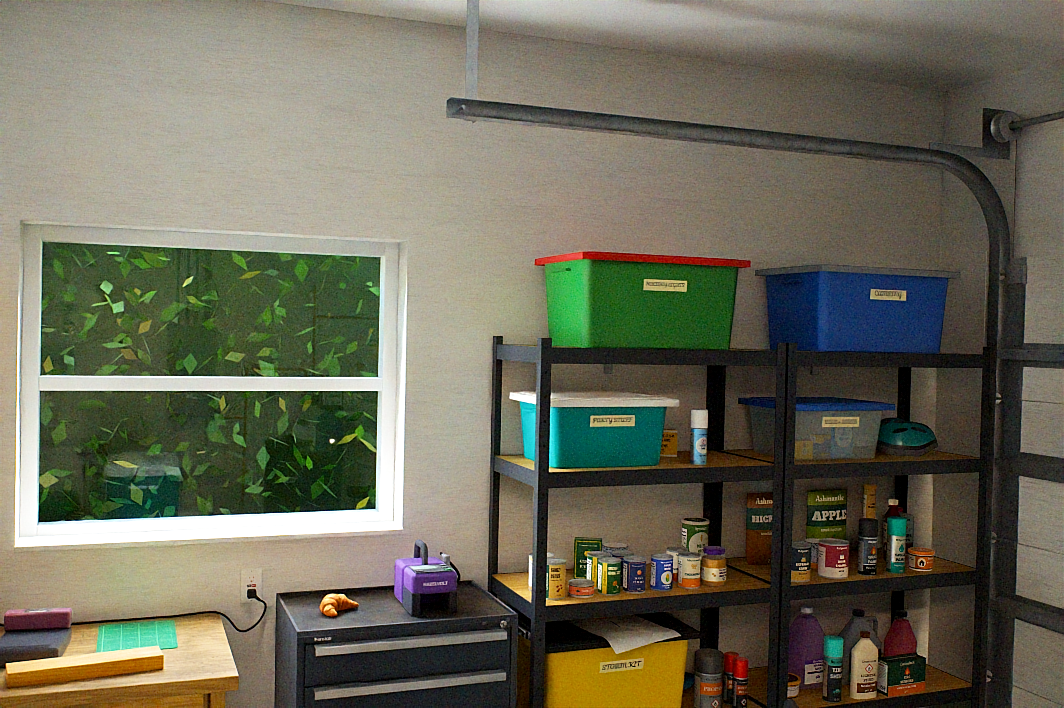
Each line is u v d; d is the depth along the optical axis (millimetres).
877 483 4303
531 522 3750
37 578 3166
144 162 3252
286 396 4509
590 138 3799
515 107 3295
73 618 3206
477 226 3651
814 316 3713
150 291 4299
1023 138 3986
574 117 3376
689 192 3952
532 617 3270
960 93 4296
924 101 4347
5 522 3132
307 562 3464
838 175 4197
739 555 4069
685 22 3506
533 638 3259
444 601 3314
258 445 4471
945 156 3929
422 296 3585
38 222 3201
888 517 3849
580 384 3807
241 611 3390
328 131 3456
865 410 3746
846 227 4217
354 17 3479
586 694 3381
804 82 4129
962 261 4274
